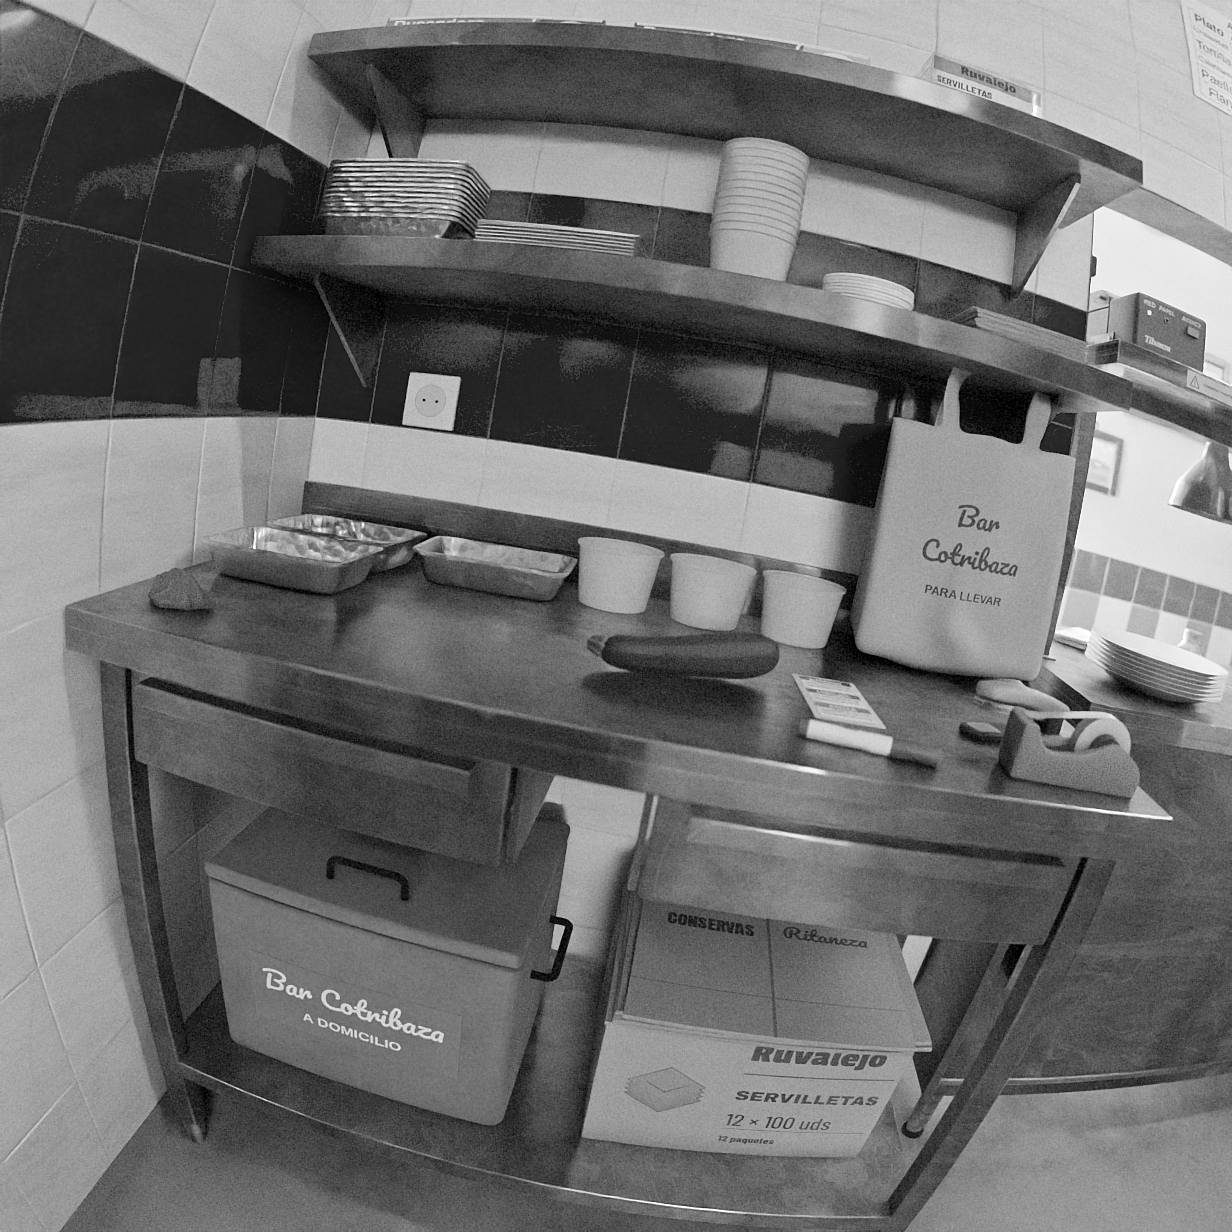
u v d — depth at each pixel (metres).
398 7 1.030
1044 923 0.703
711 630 1.088
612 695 0.763
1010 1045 0.740
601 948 1.401
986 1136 1.216
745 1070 0.907
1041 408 0.917
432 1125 0.923
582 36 0.799
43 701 0.697
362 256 0.889
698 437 1.194
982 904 0.704
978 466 0.954
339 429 1.247
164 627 0.712
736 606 1.223
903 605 1.011
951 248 1.083
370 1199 0.952
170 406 0.843
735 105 0.927
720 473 1.202
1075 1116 1.244
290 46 0.805
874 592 1.007
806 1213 0.837
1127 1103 1.258
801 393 1.163
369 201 0.937
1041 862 0.669
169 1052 0.885
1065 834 0.650
